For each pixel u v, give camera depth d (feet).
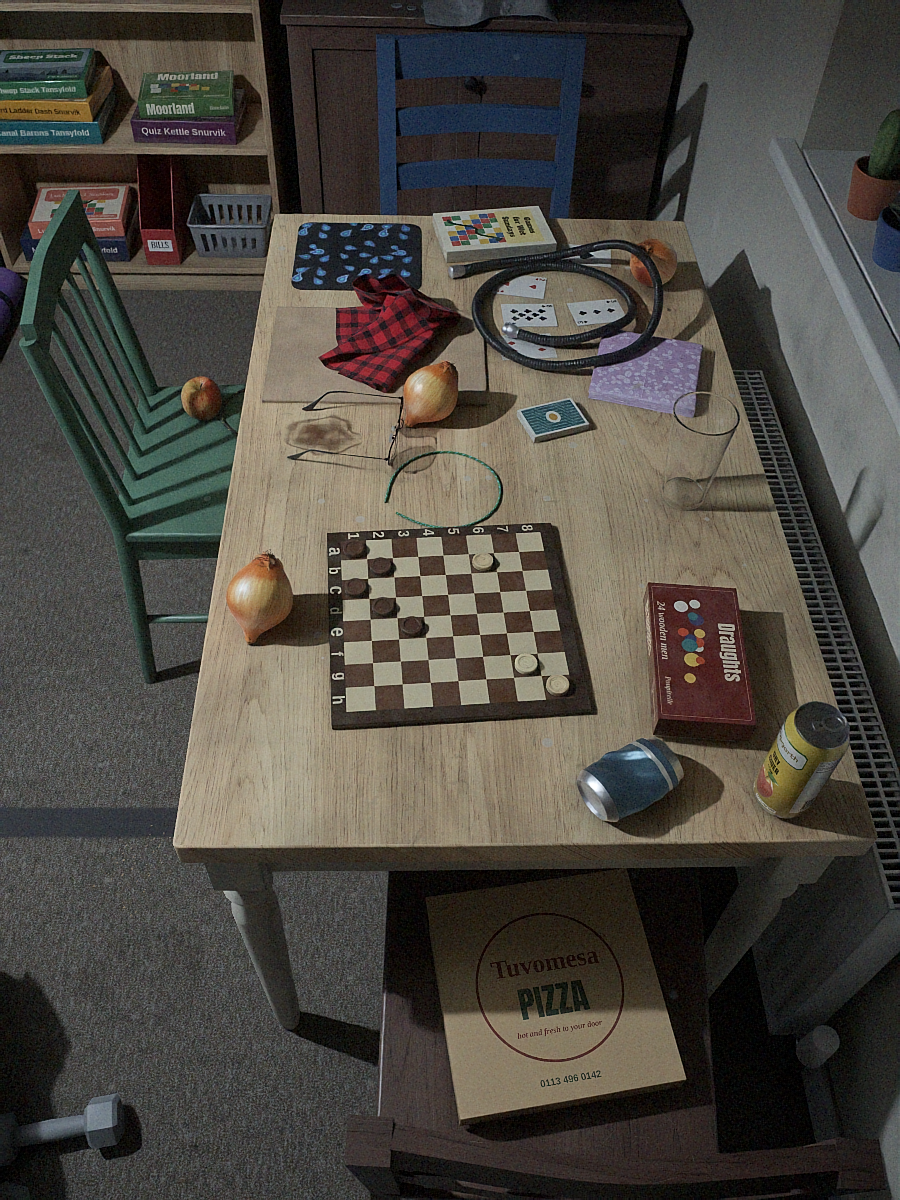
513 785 3.672
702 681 3.815
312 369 5.105
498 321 5.438
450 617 4.117
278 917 4.334
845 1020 4.978
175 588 7.406
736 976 5.750
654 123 8.207
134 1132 5.128
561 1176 2.417
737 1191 2.587
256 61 8.894
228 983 5.628
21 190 9.609
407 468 4.694
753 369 6.379
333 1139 5.146
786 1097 5.344
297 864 3.899
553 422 4.874
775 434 5.585
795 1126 5.254
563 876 4.518
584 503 4.591
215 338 9.288
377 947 5.789
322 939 5.807
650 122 8.199
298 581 4.242
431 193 8.667
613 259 5.860
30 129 8.471
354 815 3.574
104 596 7.336
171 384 8.856
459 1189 3.440
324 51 7.726
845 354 5.015
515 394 5.057
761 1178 2.447
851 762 3.780
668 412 5.006
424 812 3.591
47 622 7.169
